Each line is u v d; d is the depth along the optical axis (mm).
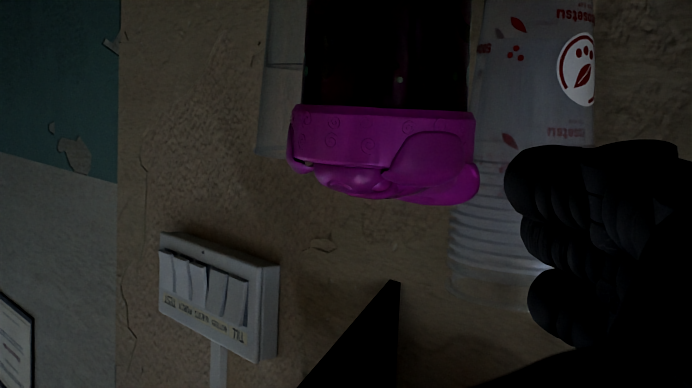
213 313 877
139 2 1108
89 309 1315
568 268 126
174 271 971
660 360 51
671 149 94
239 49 893
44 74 1461
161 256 984
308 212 799
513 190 110
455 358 638
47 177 1469
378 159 283
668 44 482
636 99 501
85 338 1335
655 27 489
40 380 1551
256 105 871
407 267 680
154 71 1077
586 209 100
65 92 1371
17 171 1627
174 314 983
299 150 304
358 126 283
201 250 918
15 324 1670
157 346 1105
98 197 1263
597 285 122
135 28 1122
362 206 726
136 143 1134
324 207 776
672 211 76
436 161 286
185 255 952
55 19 1400
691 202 75
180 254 962
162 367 1094
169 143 1051
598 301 134
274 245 852
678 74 478
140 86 1116
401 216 684
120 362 1213
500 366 600
